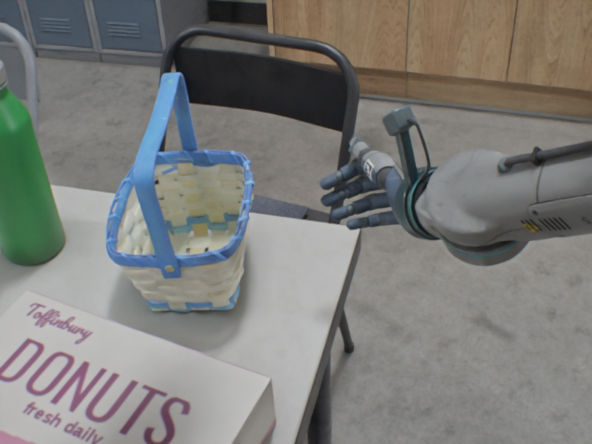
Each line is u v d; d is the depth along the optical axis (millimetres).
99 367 711
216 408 668
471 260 591
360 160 735
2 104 814
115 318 859
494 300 1870
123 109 2687
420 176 639
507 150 2383
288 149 2437
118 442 643
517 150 2381
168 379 696
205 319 853
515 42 2332
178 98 863
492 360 1721
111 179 2350
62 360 719
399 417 1610
